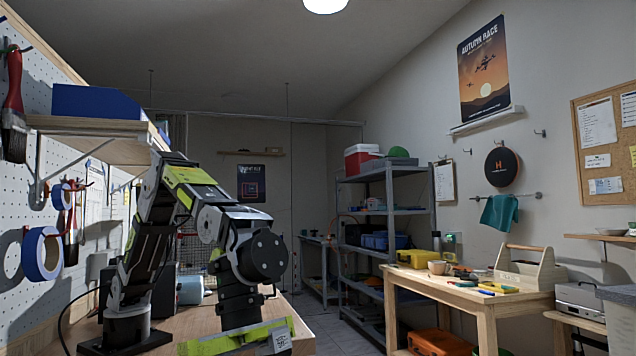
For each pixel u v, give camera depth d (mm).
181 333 827
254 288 466
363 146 3365
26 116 663
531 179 1862
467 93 2340
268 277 418
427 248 2769
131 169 1336
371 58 3157
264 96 4121
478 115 2240
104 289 904
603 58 1526
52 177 740
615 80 1480
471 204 2295
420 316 2859
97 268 1036
